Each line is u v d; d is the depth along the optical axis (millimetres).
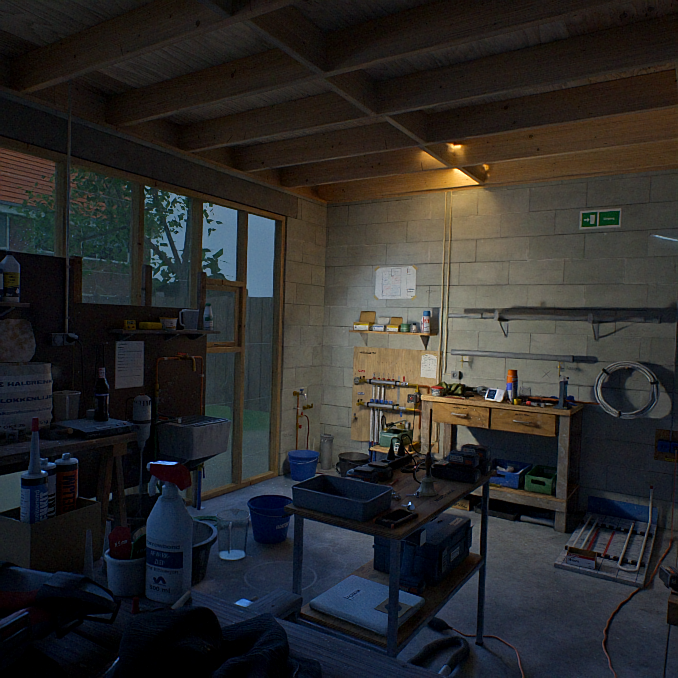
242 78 3110
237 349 4799
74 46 2900
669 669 2465
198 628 891
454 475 2387
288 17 2558
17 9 2691
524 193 4744
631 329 4332
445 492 2229
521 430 4221
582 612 2939
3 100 3108
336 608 2009
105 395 3137
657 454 4235
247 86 3091
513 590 3162
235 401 4885
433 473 2433
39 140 3285
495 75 2986
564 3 2223
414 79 3232
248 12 2287
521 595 3105
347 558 3521
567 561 3470
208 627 897
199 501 4318
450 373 5110
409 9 2575
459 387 4729
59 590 849
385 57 2643
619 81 3226
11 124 3150
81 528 1236
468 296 5012
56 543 1183
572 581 3298
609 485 4426
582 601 3059
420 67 3164
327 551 3619
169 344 4056
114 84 3528
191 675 877
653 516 4258
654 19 2595
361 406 5585
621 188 4357
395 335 5399
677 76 2741
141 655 794
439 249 5152
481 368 4958
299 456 5395
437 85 3159
